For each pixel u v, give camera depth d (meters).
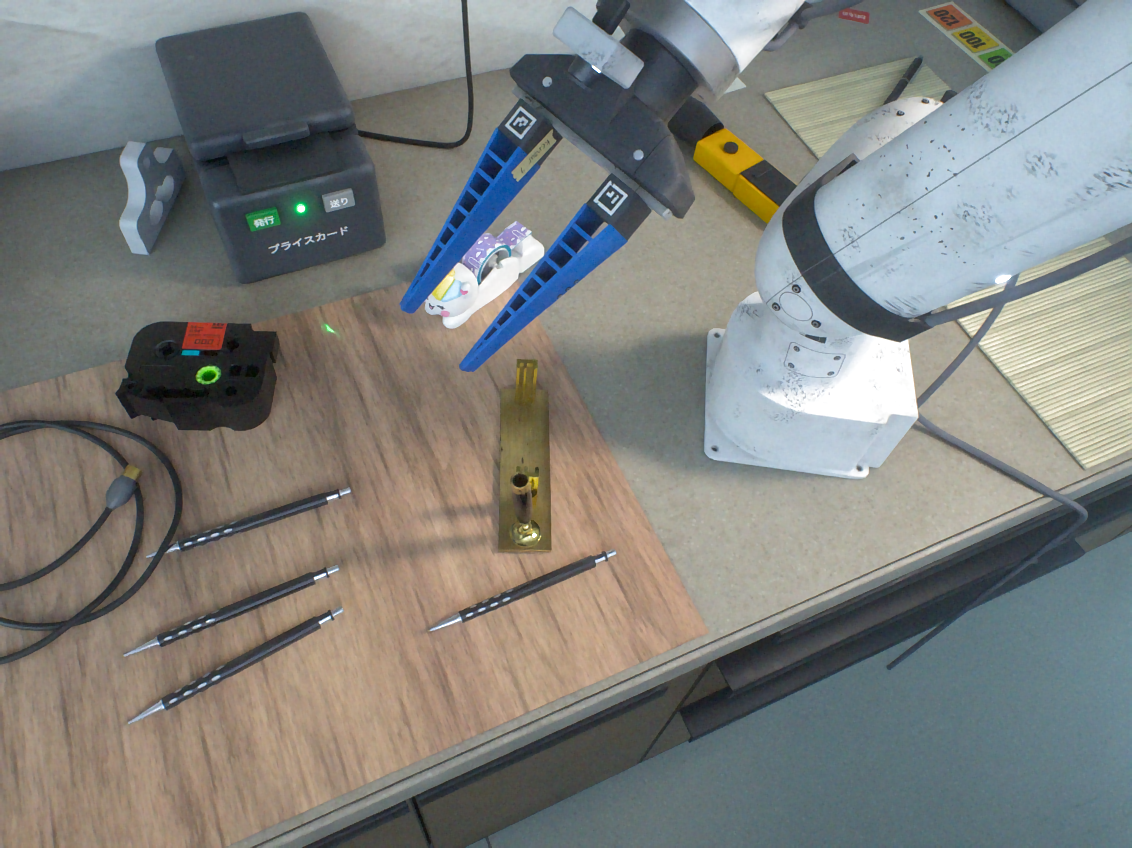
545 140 0.519
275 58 0.721
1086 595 1.506
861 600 0.703
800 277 0.433
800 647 0.841
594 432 0.686
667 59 0.475
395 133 0.860
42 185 0.785
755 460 0.678
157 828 0.512
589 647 0.591
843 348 0.592
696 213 0.831
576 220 0.492
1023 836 1.285
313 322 0.723
